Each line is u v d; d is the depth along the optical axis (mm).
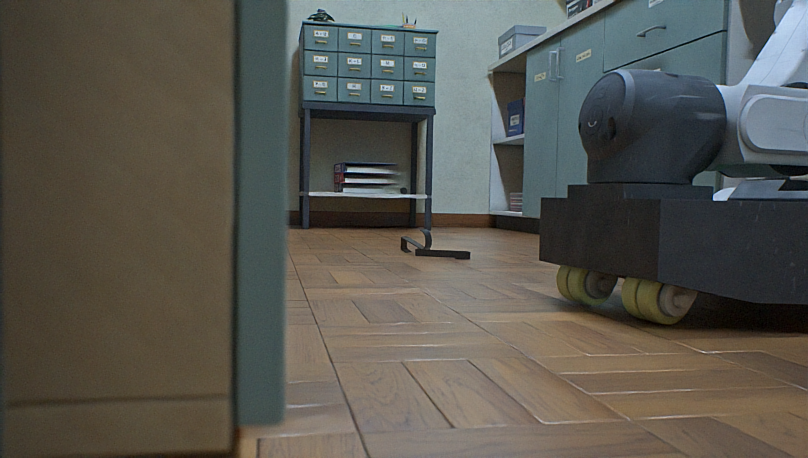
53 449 222
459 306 1081
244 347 234
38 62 214
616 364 720
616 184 974
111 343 223
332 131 3799
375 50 3391
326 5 3751
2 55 212
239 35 228
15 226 215
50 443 221
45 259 218
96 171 219
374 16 3807
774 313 1082
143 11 219
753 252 894
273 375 236
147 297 225
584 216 1046
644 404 579
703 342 843
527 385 630
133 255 223
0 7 211
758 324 980
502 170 3970
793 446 486
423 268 1646
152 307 225
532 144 3287
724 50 1926
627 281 979
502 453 461
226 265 229
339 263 1724
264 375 236
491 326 917
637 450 473
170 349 227
